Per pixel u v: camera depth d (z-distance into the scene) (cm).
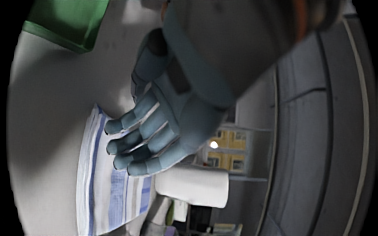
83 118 10.9
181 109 7.8
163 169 11.2
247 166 293.8
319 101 120.8
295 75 196.3
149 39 5.7
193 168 39.1
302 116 177.3
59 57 5.4
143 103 11.9
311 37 113.6
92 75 11.6
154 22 26.4
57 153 6.5
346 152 49.5
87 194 9.5
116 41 15.1
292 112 217.2
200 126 5.8
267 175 257.2
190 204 223.1
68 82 7.7
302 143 173.2
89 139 10.6
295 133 202.1
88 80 11.0
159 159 11.0
